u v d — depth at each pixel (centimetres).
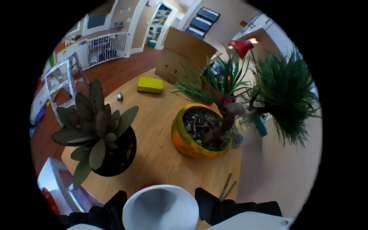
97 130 5.0
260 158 21.8
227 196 20.6
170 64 25.2
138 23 78.3
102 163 6.2
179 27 73.3
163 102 25.5
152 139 19.4
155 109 23.2
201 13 35.7
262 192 13.4
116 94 19.8
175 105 27.0
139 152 17.0
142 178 15.0
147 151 17.8
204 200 6.2
